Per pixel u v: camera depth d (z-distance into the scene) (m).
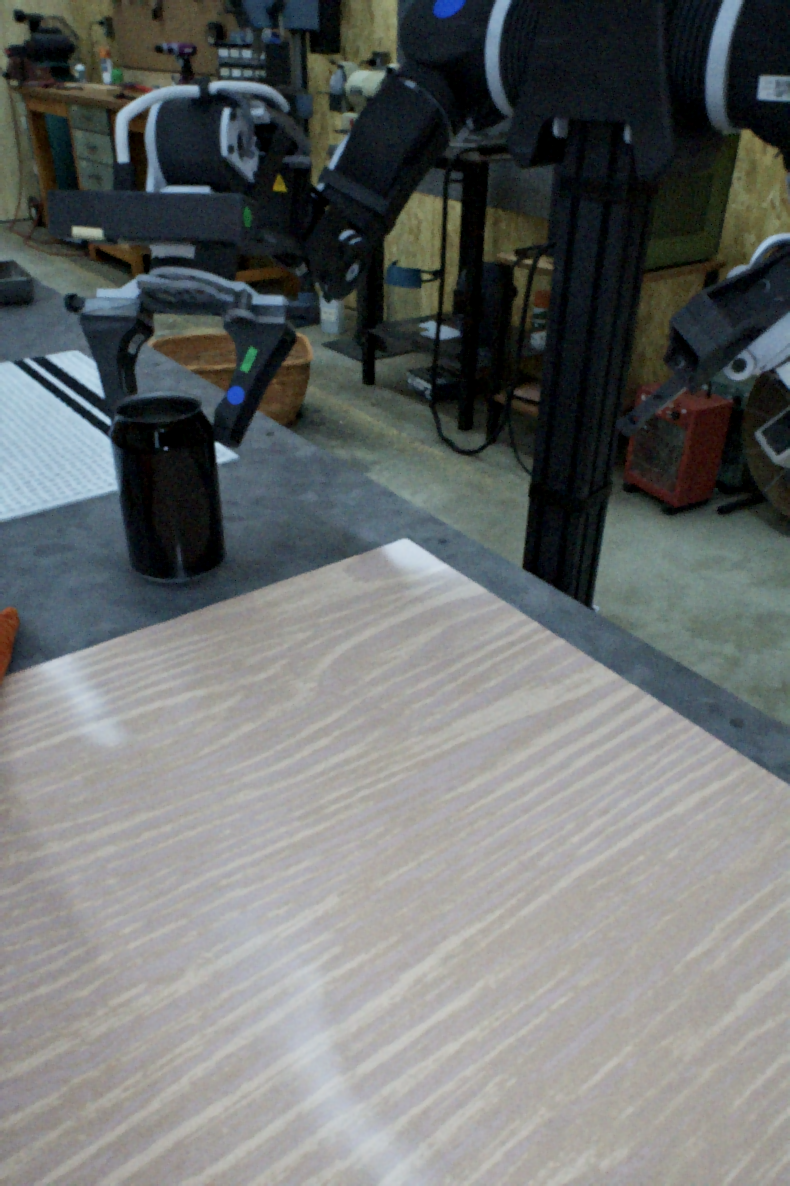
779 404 2.569
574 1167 0.294
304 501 0.716
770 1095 0.315
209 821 0.420
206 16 4.778
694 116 0.673
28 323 1.145
